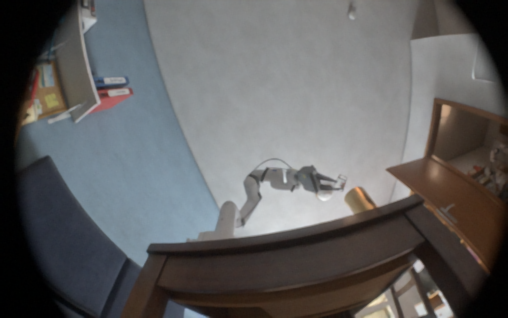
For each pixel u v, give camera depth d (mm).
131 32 982
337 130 1981
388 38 1349
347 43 1438
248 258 288
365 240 256
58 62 352
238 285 239
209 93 1705
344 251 252
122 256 661
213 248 302
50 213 309
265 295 297
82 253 413
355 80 1655
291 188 778
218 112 1823
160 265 286
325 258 251
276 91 1728
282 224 2856
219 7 1225
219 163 2170
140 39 1133
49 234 274
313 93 1744
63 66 377
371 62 1531
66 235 362
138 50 1126
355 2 1163
